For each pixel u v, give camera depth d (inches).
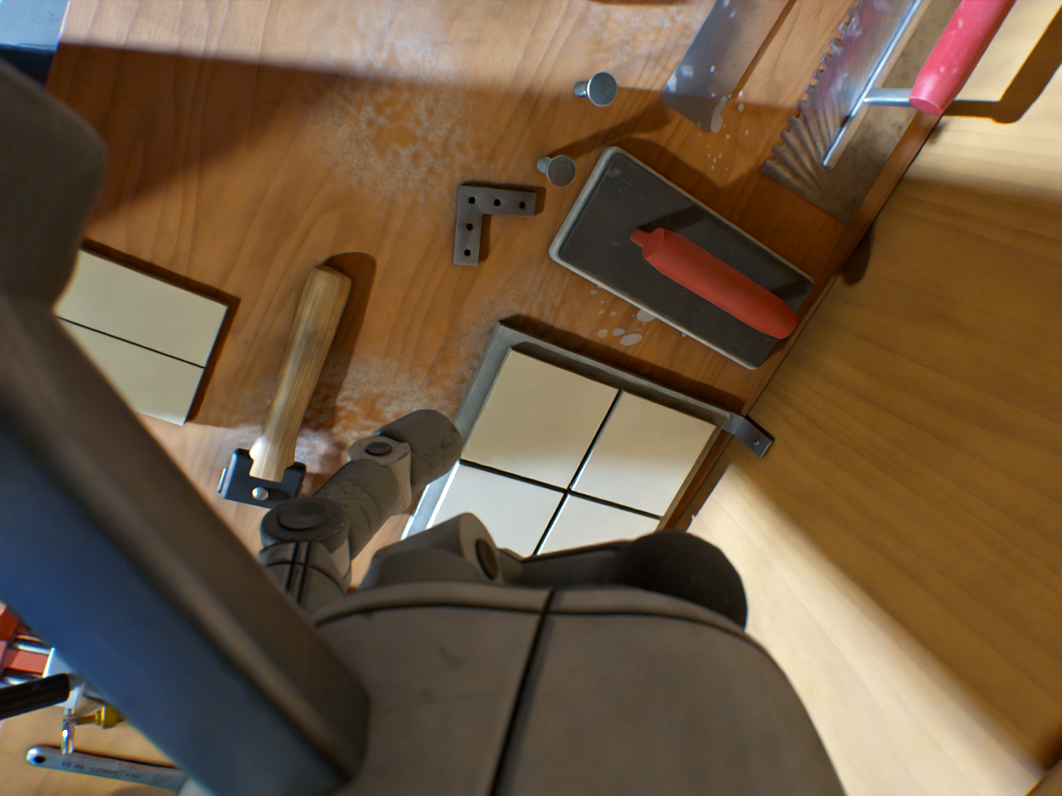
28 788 28.57
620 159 19.53
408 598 2.33
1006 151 19.75
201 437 20.63
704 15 19.05
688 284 19.41
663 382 24.09
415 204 19.29
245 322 19.49
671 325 22.69
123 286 17.97
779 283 22.72
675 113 20.05
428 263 20.12
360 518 4.87
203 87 16.74
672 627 2.28
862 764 17.20
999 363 17.75
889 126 21.95
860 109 21.18
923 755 15.98
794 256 23.22
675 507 26.80
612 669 2.11
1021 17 20.87
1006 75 20.65
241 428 20.83
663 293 21.76
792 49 20.10
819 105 21.03
